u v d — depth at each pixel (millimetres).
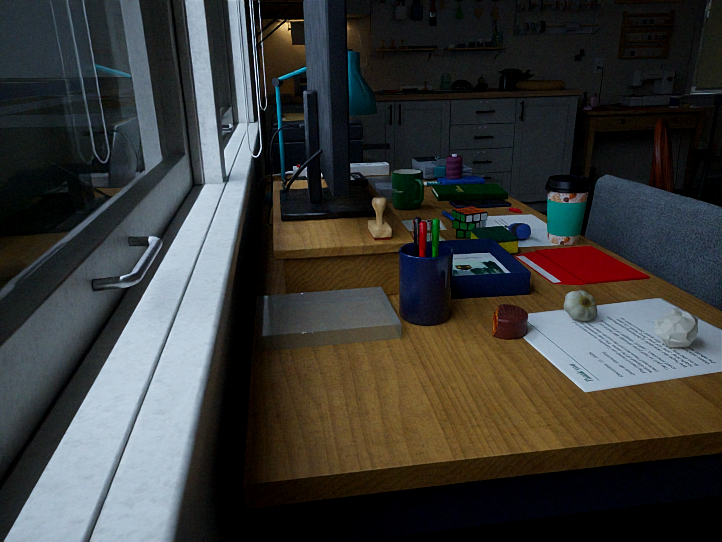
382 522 610
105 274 440
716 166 5106
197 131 889
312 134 1072
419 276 809
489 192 1598
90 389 339
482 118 4039
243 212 782
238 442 862
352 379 698
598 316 858
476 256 1090
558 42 4537
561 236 1185
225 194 846
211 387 365
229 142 1418
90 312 401
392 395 663
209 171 920
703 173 4005
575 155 4871
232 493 744
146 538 232
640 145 4931
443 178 1813
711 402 641
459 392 667
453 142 4064
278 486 533
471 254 1102
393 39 4316
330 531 604
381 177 1860
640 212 1219
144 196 586
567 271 1041
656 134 2184
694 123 4389
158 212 643
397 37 4316
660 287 963
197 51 860
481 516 628
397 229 978
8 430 278
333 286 929
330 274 922
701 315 857
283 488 534
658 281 989
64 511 247
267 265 1100
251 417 626
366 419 619
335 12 793
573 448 571
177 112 843
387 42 4316
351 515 601
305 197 1166
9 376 282
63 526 239
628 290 953
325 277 922
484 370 713
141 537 233
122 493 256
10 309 315
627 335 798
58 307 346
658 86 4537
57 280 357
